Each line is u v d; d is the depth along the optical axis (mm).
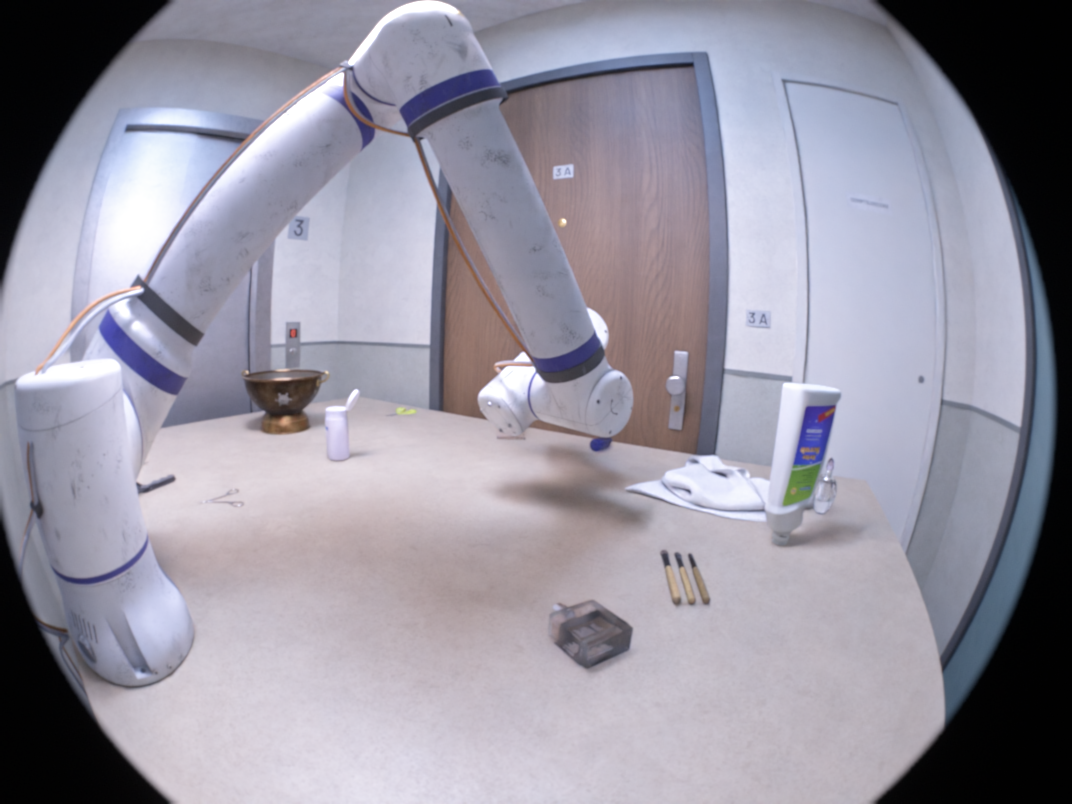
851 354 915
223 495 659
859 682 252
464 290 1538
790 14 720
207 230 368
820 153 853
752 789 176
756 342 1055
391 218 1676
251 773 167
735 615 422
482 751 252
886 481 880
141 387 341
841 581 448
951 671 369
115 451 240
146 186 977
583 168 1247
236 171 380
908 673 224
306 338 1791
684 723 272
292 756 204
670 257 1157
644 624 424
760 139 938
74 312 792
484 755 248
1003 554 348
